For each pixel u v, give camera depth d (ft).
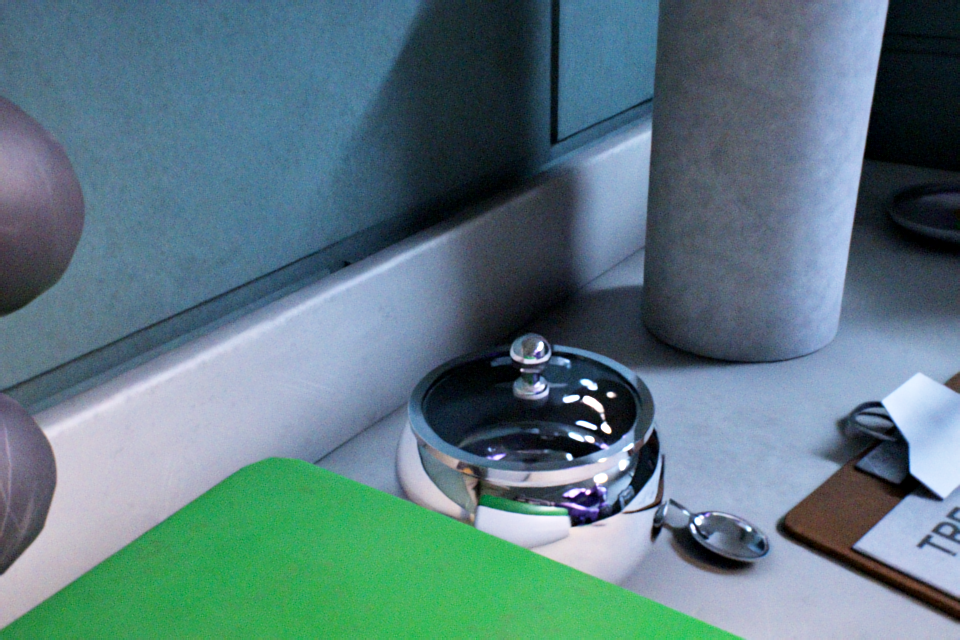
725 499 1.696
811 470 1.766
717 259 2.015
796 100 1.862
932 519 1.620
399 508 0.981
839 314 2.277
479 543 0.934
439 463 1.389
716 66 1.871
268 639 0.837
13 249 0.331
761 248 1.984
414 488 1.410
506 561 0.912
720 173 1.943
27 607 1.408
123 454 1.465
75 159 1.373
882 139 3.263
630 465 1.386
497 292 2.127
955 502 1.657
